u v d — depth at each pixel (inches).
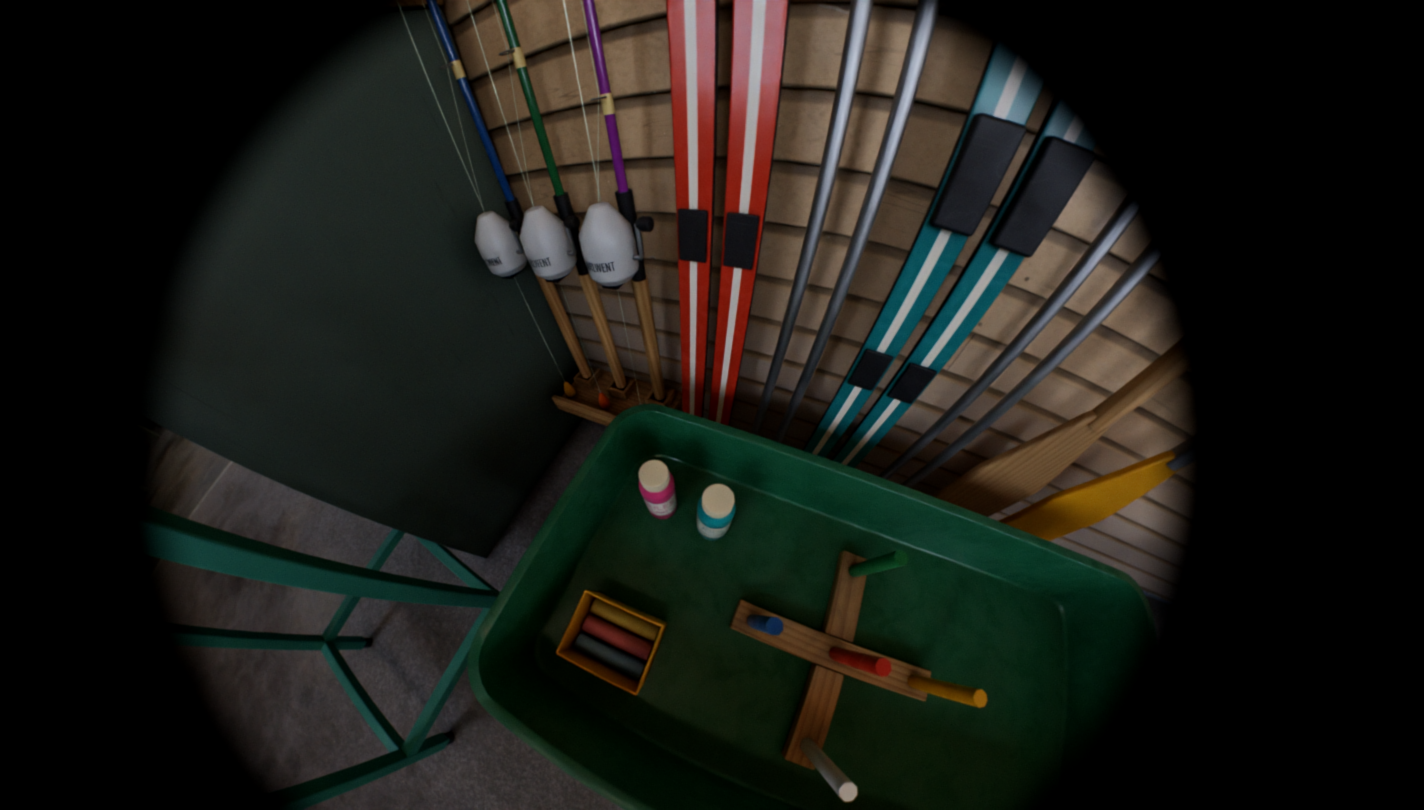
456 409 18.21
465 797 14.89
